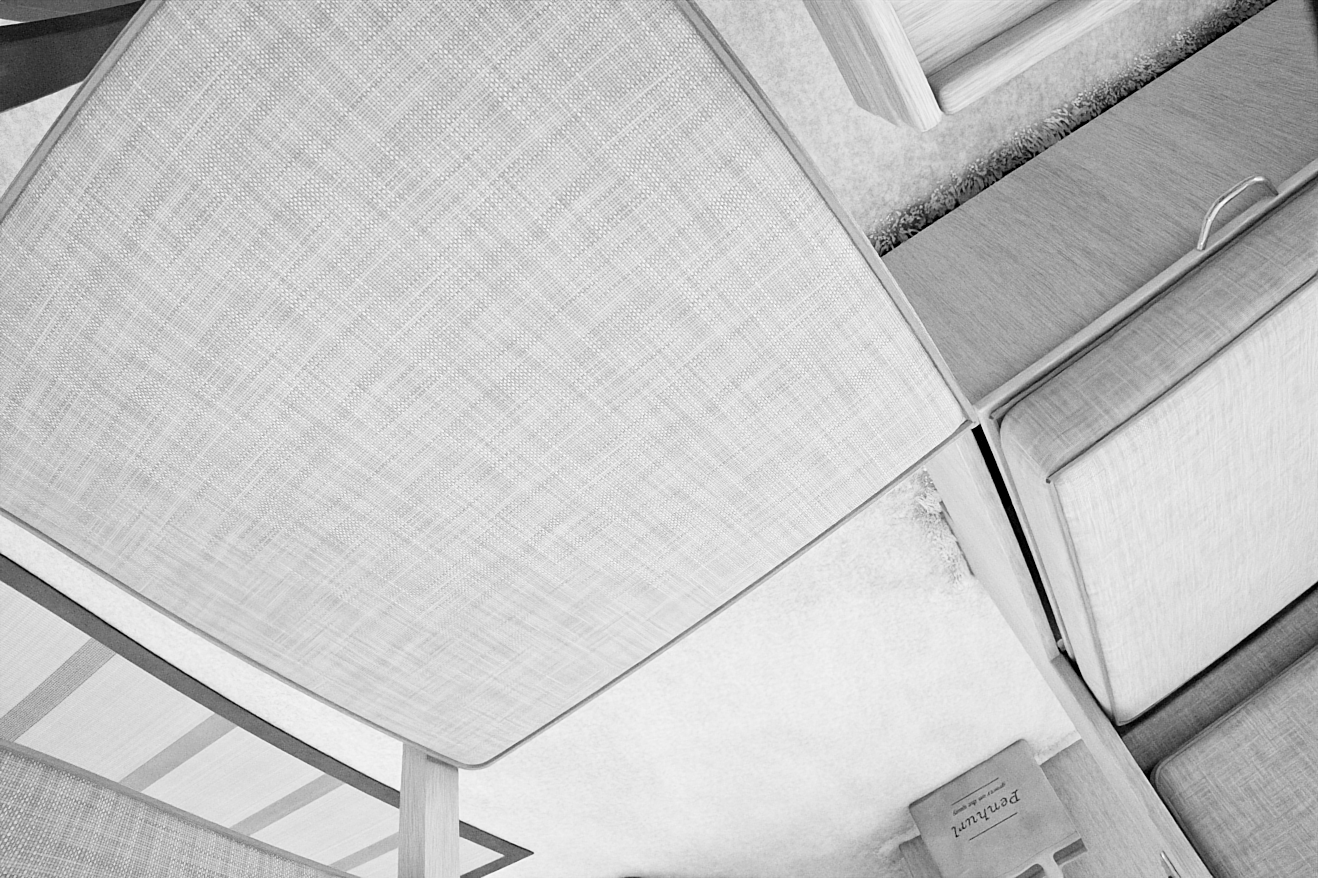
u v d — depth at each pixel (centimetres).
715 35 30.5
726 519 44.9
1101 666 75.0
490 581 43.5
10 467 32.2
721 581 47.8
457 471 39.1
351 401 35.6
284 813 128.0
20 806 28.6
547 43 28.9
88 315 29.4
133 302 29.8
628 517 43.1
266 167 28.5
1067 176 77.1
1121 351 58.1
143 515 35.8
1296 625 84.7
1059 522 58.8
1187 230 63.3
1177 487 59.7
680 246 34.9
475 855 148.2
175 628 99.2
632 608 47.3
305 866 39.3
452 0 27.1
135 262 28.9
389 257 32.2
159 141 26.7
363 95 28.1
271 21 25.6
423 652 45.5
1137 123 76.3
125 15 36.4
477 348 35.6
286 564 39.9
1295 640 83.7
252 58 26.1
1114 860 160.0
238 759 116.9
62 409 31.3
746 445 42.2
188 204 28.4
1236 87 71.0
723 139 32.7
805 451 43.4
